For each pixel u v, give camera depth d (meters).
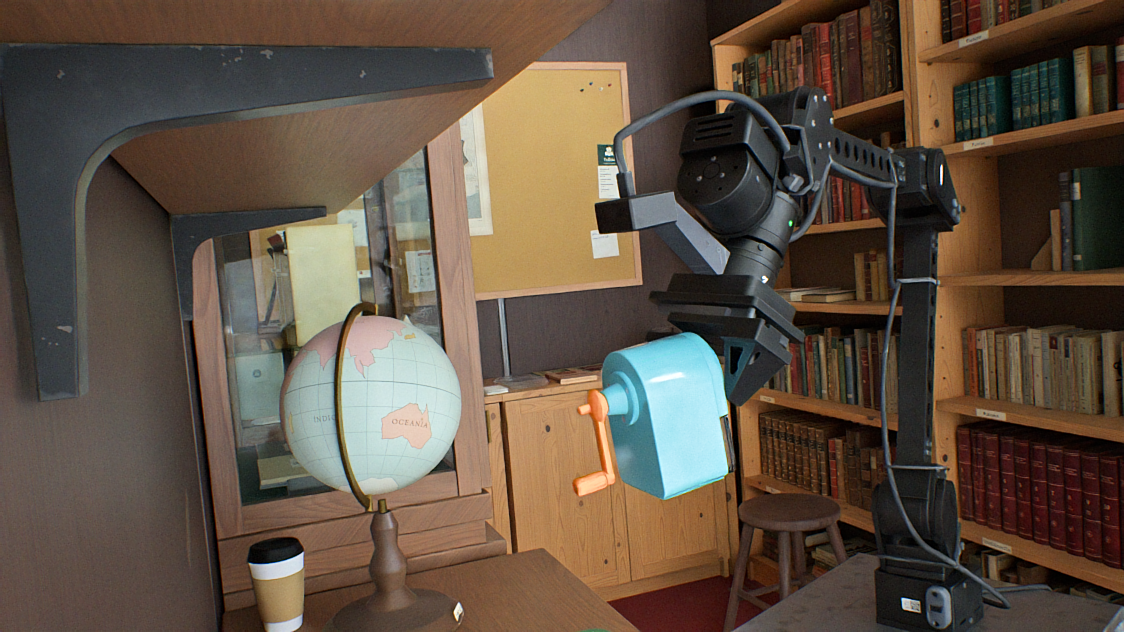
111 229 0.534
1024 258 2.192
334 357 0.926
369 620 0.985
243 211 0.979
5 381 0.270
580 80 3.304
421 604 1.015
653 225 0.588
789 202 0.657
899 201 0.997
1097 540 1.868
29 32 0.273
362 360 0.922
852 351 2.612
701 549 3.117
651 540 3.043
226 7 0.264
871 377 2.525
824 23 2.807
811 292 2.792
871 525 2.474
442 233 1.264
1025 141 1.898
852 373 2.616
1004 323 2.270
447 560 1.277
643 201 0.582
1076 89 1.845
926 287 1.048
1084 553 1.903
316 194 0.861
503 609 1.053
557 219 3.292
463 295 1.279
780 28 2.826
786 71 2.720
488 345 3.233
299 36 0.302
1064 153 2.057
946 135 2.177
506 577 1.160
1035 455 1.990
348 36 0.307
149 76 0.296
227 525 1.174
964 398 2.185
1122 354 1.809
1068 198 1.884
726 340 0.609
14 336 0.286
